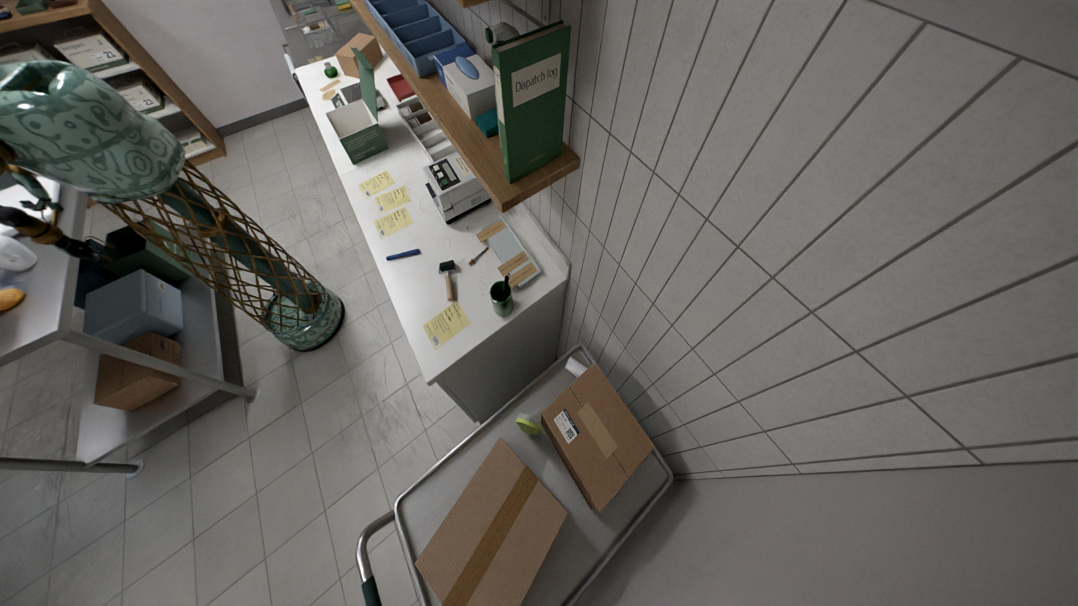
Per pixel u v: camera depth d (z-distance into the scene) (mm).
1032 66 220
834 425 473
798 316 447
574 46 595
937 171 277
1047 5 206
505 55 488
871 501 415
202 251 1943
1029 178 240
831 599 356
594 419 798
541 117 619
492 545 650
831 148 333
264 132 2892
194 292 1800
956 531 312
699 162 475
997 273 273
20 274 1094
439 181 1116
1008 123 237
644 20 452
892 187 306
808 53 316
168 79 2392
